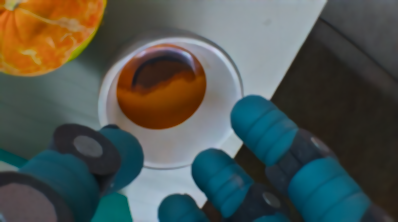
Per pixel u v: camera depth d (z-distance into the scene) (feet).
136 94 0.658
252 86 0.833
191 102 0.697
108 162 0.311
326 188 0.285
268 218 0.332
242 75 0.813
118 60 0.532
